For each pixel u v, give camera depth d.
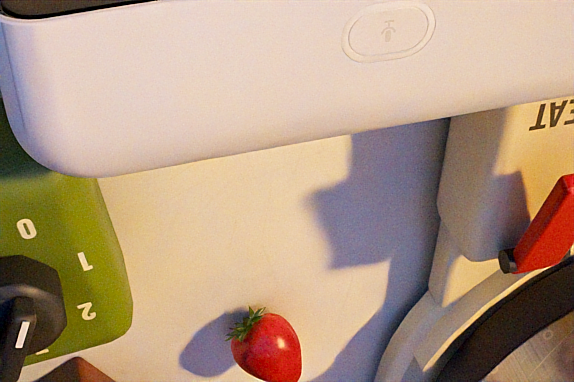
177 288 0.297
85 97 0.156
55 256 0.217
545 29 0.176
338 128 0.181
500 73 0.181
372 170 0.287
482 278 0.314
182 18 0.151
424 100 0.181
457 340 0.334
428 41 0.170
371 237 0.308
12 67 0.151
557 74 0.186
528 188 0.262
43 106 0.155
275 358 0.299
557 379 0.292
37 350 0.219
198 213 0.277
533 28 0.175
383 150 0.282
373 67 0.170
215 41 0.156
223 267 0.297
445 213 0.288
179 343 0.316
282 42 0.160
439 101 0.183
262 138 0.177
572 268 0.313
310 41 0.162
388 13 0.163
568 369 0.292
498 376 0.310
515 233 0.274
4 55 0.150
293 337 0.304
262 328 0.300
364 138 0.277
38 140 0.161
